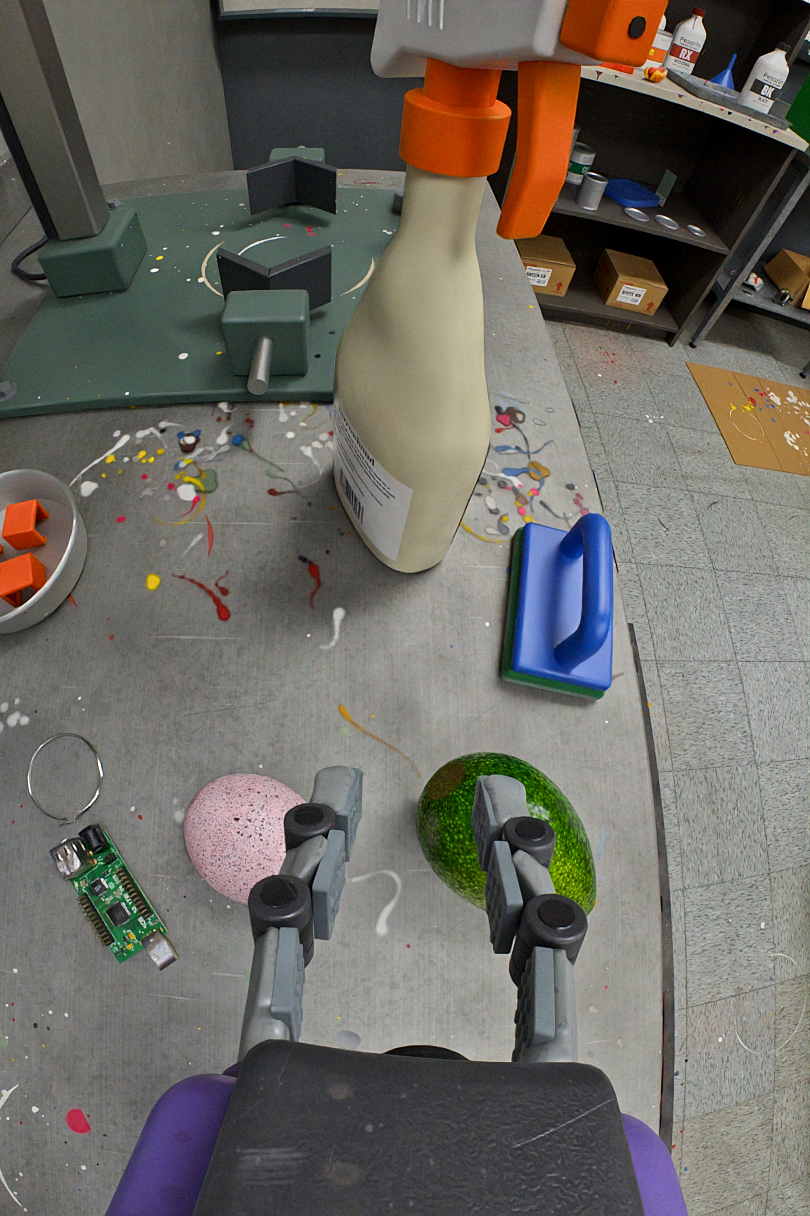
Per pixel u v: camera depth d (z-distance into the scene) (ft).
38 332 1.205
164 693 0.888
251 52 3.681
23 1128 0.596
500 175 4.077
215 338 1.175
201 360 1.143
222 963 0.729
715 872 3.350
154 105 2.609
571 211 4.119
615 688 0.909
